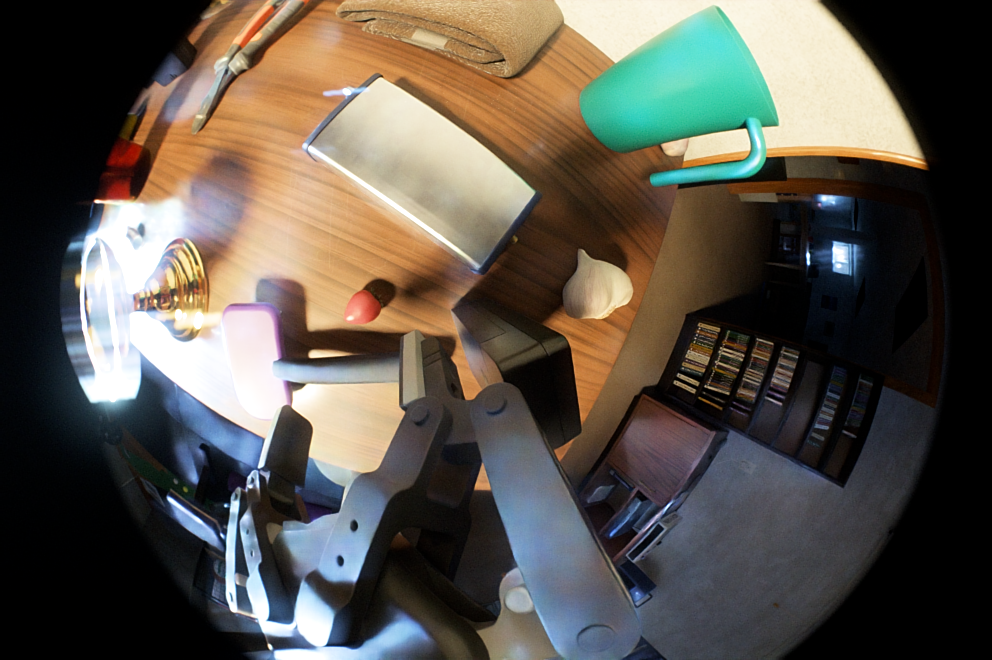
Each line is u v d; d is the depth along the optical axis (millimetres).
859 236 1134
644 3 96
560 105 193
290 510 52
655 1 86
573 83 191
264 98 79
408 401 60
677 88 106
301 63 83
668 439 1118
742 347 1136
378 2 66
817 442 548
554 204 215
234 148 82
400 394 63
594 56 190
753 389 981
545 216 214
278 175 114
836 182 577
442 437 51
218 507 300
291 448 71
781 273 2666
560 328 245
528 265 217
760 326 2790
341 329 164
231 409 121
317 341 157
